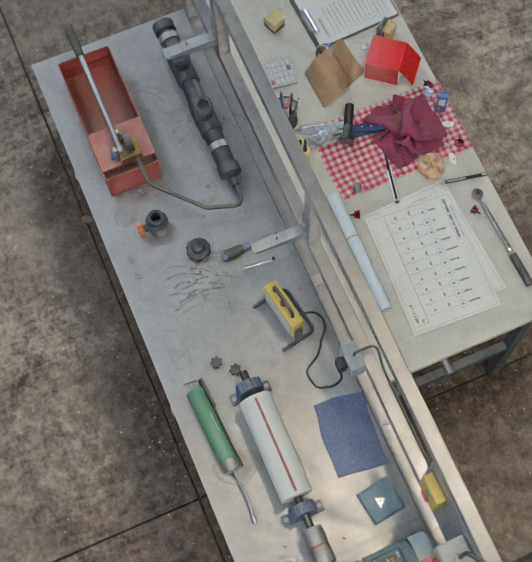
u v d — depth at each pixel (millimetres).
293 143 3138
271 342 3594
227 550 4242
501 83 4895
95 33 4961
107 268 4605
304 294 3648
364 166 3774
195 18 3985
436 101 3854
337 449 3483
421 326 3592
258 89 3194
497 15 5006
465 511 2812
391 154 3758
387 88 3871
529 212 4699
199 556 4234
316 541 3269
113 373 4462
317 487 3446
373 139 3796
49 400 4424
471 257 3670
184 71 3782
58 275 4593
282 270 3674
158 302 3635
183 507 4293
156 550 4240
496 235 3698
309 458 3475
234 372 3535
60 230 4657
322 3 3974
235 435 3496
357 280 3009
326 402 3531
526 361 4490
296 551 3383
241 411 3521
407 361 3557
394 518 3417
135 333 4516
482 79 4901
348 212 3720
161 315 3621
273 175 3539
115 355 4486
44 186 4721
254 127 3553
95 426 4392
